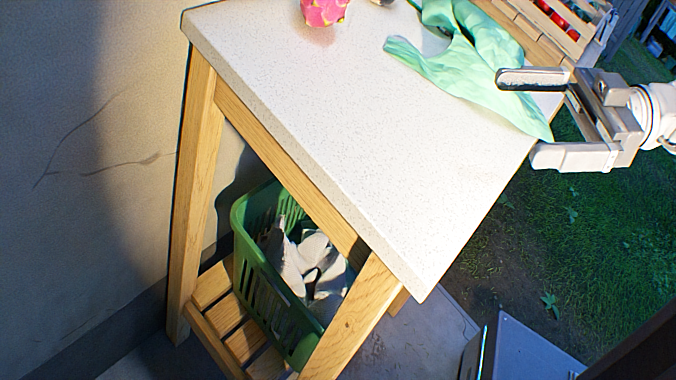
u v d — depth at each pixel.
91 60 0.506
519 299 1.785
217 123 0.704
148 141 0.690
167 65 0.625
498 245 1.937
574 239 2.214
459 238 0.519
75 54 0.480
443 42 0.835
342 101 0.589
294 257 1.068
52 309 0.713
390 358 1.381
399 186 0.532
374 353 1.371
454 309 1.603
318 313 0.982
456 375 1.433
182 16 0.591
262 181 1.130
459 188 0.577
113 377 1.022
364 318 0.574
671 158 3.877
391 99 0.638
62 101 0.503
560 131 2.954
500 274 1.830
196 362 1.139
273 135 0.537
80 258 0.707
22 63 0.424
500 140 0.698
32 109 0.469
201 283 1.042
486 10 1.308
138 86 0.601
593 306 1.931
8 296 0.598
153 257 0.912
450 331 1.535
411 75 0.705
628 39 6.559
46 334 0.736
